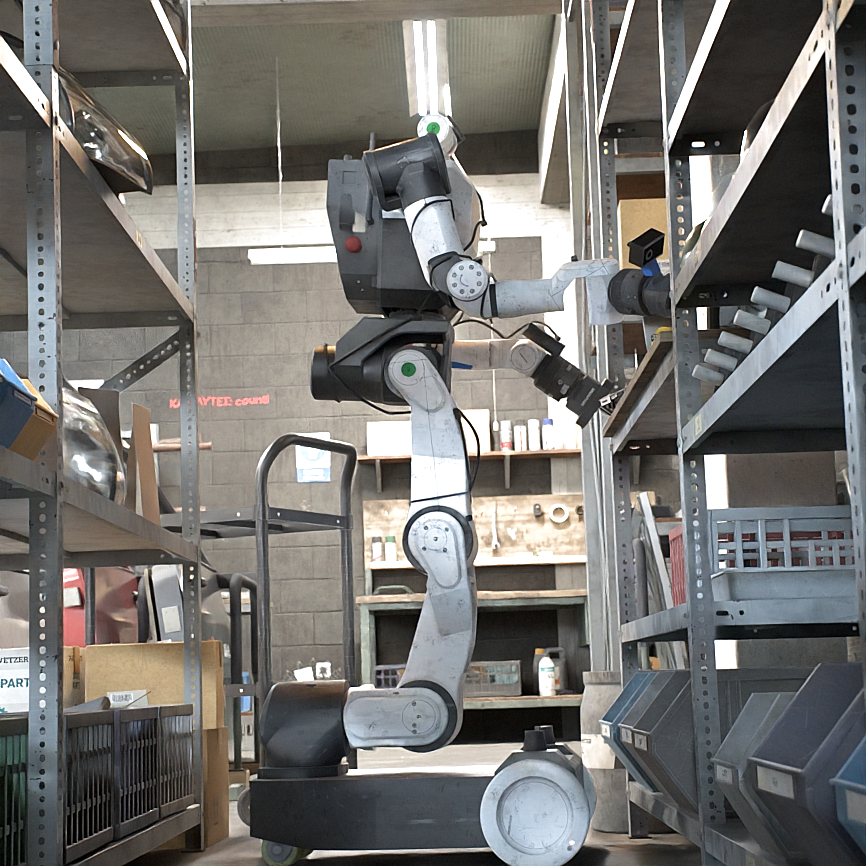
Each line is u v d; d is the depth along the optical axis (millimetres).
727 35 2543
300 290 11415
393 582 11174
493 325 11366
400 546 11141
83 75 4305
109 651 4235
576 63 7568
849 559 3451
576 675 11086
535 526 11144
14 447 2486
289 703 3667
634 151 6579
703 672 2882
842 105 1739
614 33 6839
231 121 10973
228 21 8194
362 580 11178
